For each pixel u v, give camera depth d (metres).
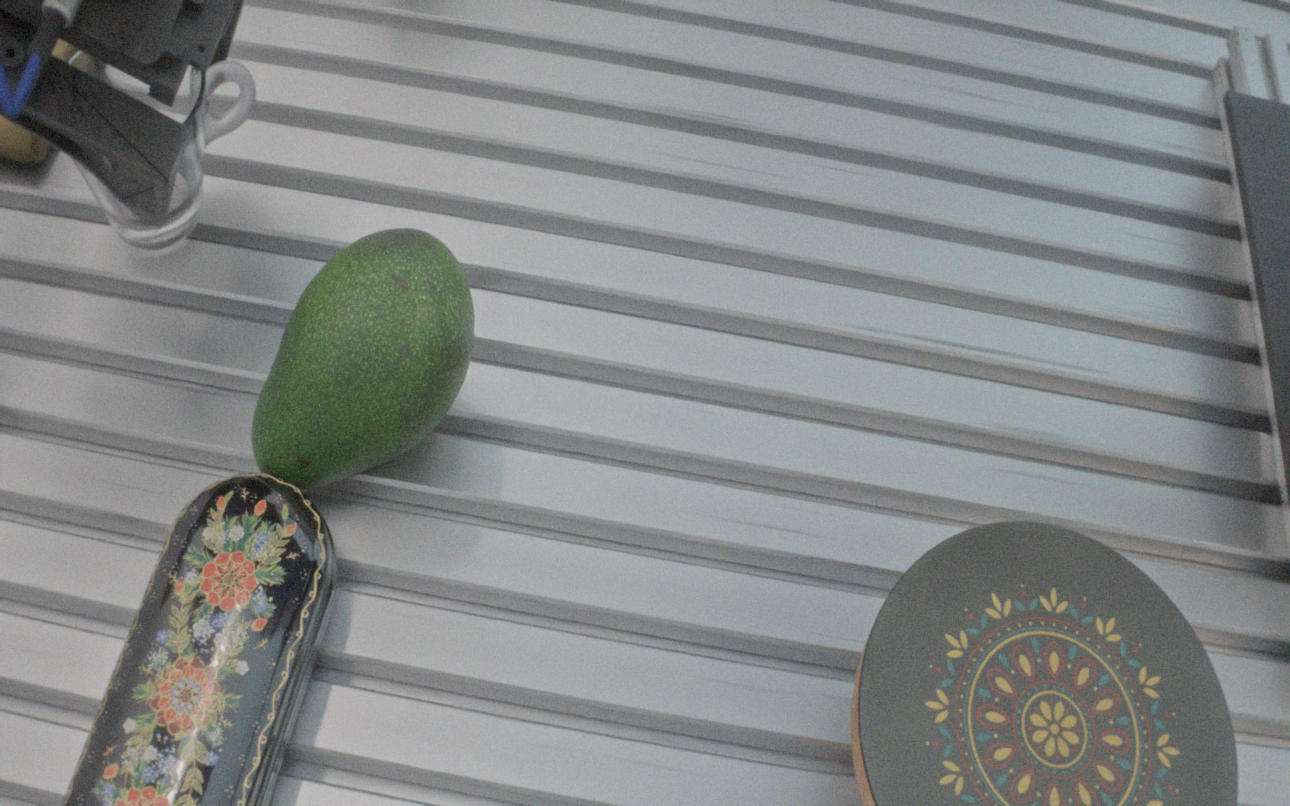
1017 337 0.544
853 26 0.629
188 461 0.497
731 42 0.616
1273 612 0.488
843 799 0.440
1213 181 0.600
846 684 0.461
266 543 0.435
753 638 0.468
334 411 0.443
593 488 0.492
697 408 0.513
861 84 0.610
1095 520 0.502
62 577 0.455
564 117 0.584
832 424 0.529
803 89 0.611
